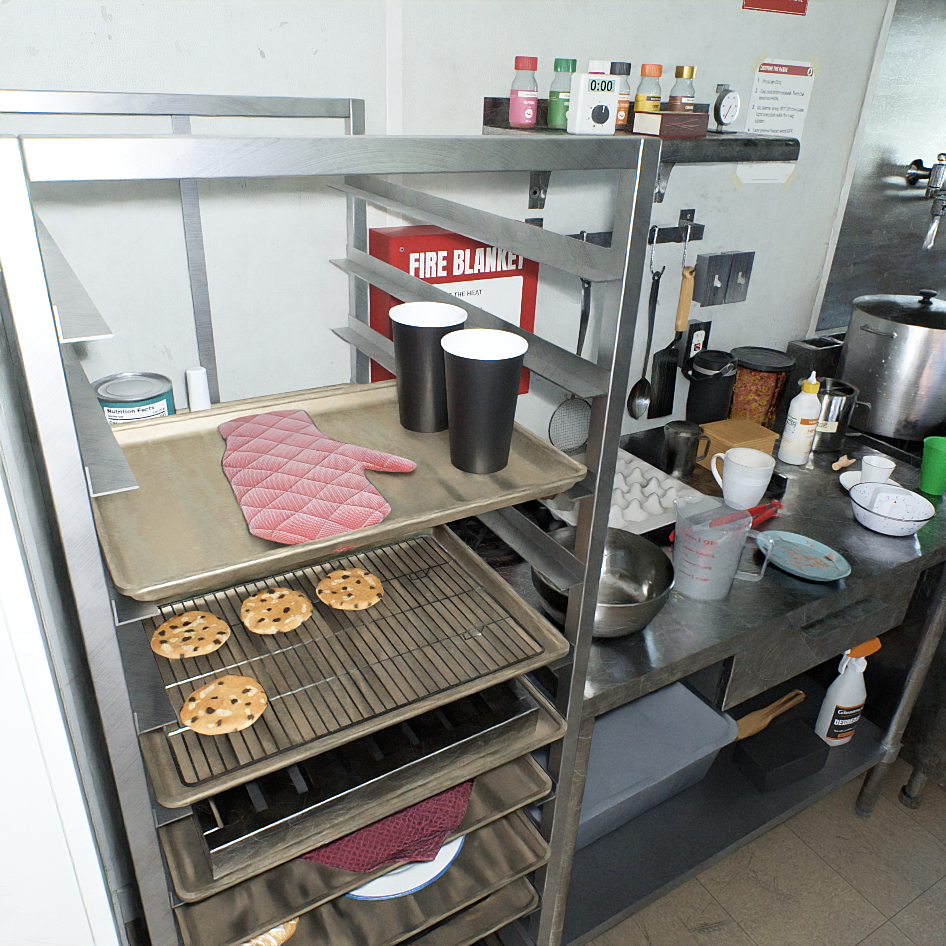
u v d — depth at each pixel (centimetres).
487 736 92.5
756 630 122.6
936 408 182.9
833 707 183.5
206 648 88.2
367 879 89.4
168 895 75.2
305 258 130.3
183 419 90.4
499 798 102.8
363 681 88.6
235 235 123.1
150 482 80.8
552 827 106.6
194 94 104.9
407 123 130.0
